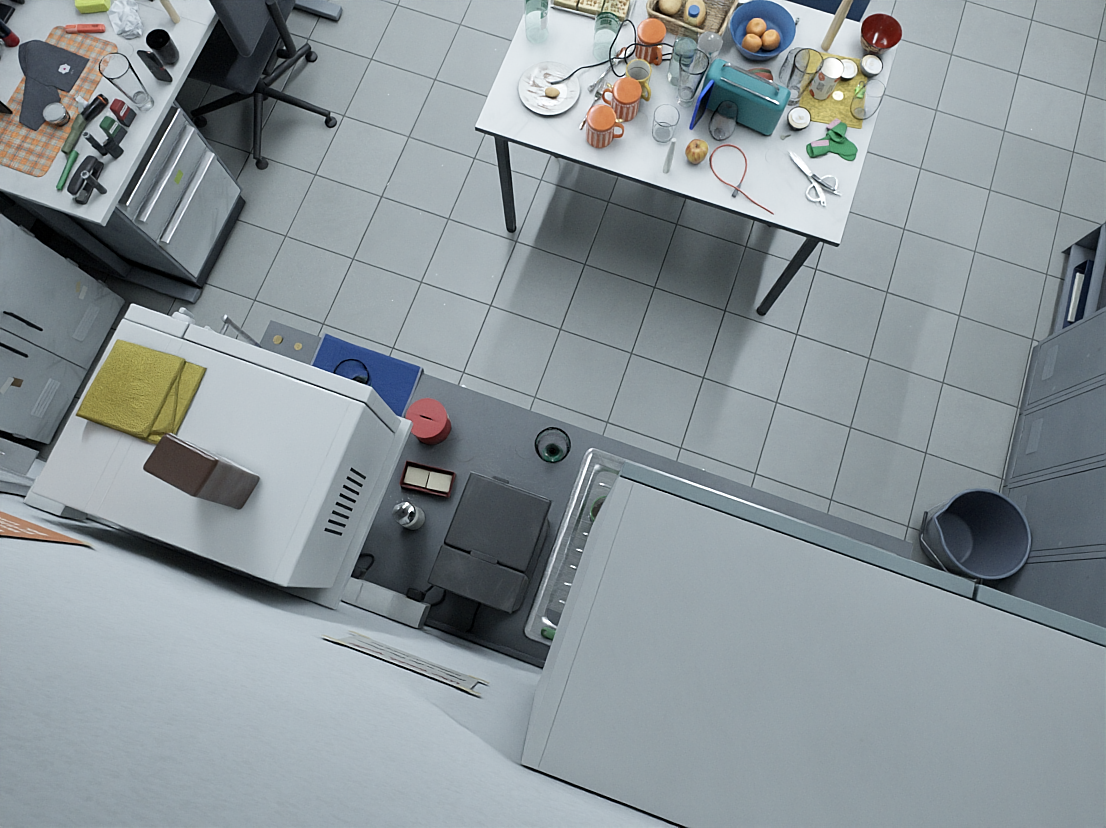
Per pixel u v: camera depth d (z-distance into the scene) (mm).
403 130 3208
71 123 2360
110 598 844
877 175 3183
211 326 2989
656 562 803
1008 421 2935
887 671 780
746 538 811
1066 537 2383
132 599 882
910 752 762
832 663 781
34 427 2733
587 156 2357
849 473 2879
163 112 2386
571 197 3142
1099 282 2807
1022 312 3043
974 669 781
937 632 790
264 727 582
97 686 538
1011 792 754
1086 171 3198
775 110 2243
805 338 3006
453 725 833
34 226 2978
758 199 2328
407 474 1941
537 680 1541
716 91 2289
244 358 1298
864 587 800
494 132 2374
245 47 2534
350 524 1432
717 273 3068
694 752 759
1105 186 3183
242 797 438
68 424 1264
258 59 2745
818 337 3008
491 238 3094
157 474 1076
